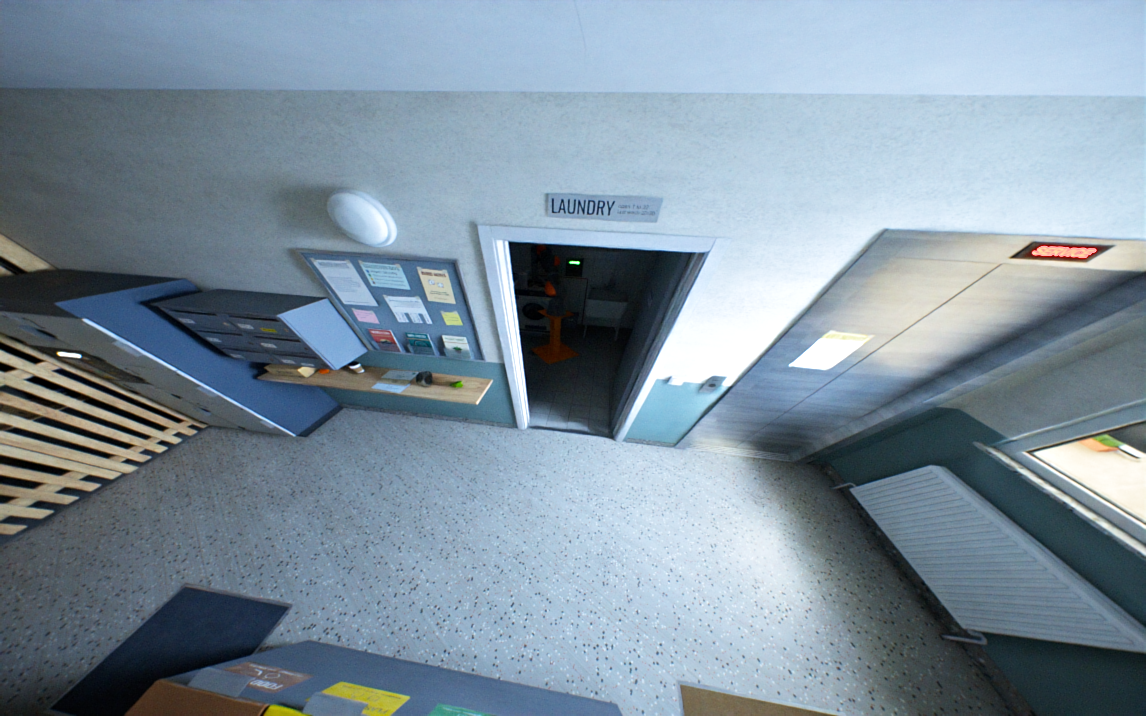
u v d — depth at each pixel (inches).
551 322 122.82
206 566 56.33
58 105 34.19
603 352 141.79
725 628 51.05
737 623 51.72
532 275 143.86
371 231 39.35
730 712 42.51
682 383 61.50
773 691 44.62
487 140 31.14
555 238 38.62
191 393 65.16
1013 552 44.41
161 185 40.77
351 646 47.24
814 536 66.00
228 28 18.65
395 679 37.07
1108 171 26.49
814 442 78.30
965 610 48.48
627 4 14.75
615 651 47.91
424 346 61.88
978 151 26.61
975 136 25.85
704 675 45.86
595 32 17.34
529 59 21.10
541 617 51.42
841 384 58.64
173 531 61.74
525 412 87.03
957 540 50.81
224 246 48.25
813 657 48.18
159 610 50.18
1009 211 29.89
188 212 43.80
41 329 49.57
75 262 56.80
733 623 51.70
